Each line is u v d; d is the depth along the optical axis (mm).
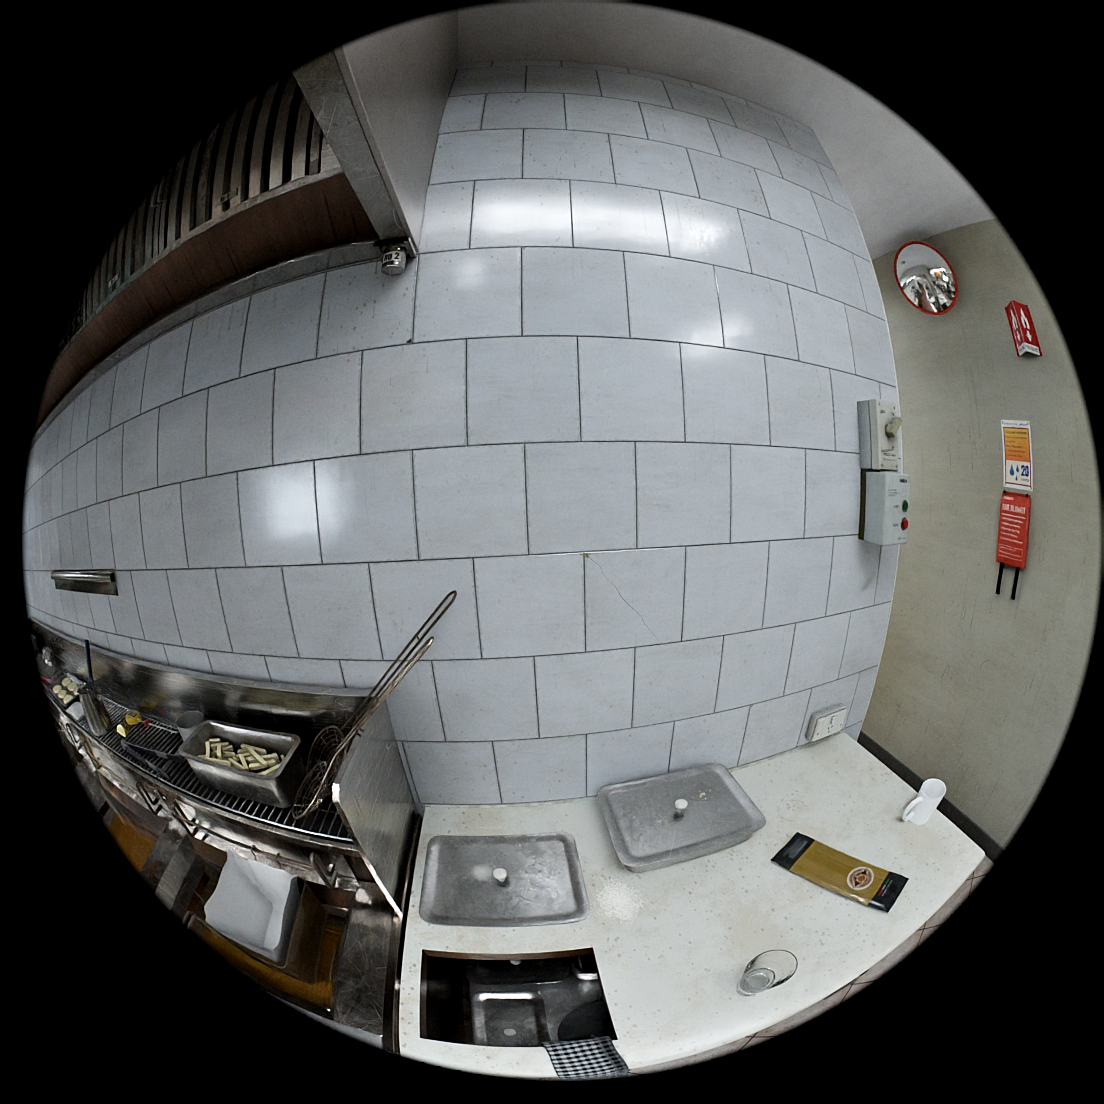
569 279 707
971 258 752
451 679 802
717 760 925
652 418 770
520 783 863
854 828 598
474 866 663
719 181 692
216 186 348
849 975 193
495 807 860
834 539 867
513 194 657
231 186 372
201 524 678
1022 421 808
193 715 692
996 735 875
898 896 331
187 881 339
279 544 715
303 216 524
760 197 709
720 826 680
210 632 715
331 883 526
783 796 790
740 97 623
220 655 726
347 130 252
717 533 822
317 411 687
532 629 805
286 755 638
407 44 187
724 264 733
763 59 352
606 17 301
